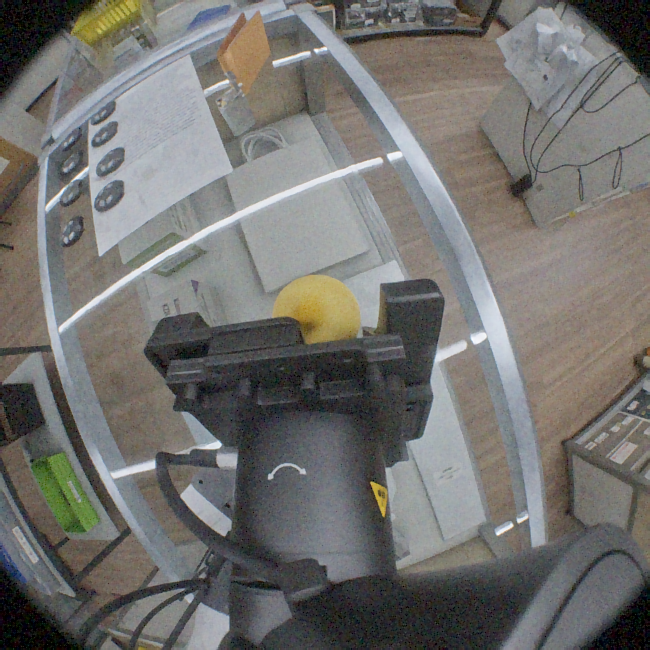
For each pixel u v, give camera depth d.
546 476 1.200
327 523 0.070
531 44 0.507
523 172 1.087
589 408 1.189
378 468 0.093
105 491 1.258
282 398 0.091
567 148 0.753
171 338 0.095
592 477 0.938
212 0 0.609
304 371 0.088
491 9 0.867
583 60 0.388
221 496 0.280
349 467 0.085
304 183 0.580
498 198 1.190
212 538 0.062
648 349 1.125
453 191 1.195
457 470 0.599
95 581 1.286
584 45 0.352
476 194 1.193
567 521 1.198
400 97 1.193
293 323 0.093
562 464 1.197
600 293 1.180
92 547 1.275
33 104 1.235
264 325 0.093
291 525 0.069
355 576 0.061
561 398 1.194
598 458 0.893
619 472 0.728
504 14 1.030
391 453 0.127
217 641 0.113
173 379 0.092
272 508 0.074
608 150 0.566
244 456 0.092
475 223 1.195
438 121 1.190
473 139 1.188
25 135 0.965
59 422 1.063
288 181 0.580
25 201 1.255
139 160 0.300
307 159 0.579
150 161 0.299
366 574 0.063
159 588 0.102
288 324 0.093
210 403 0.093
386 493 0.090
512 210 1.189
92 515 1.028
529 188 1.106
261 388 0.094
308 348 0.084
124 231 0.301
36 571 0.457
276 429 0.092
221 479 0.279
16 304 1.263
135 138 0.300
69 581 0.589
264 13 0.303
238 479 0.089
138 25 0.442
